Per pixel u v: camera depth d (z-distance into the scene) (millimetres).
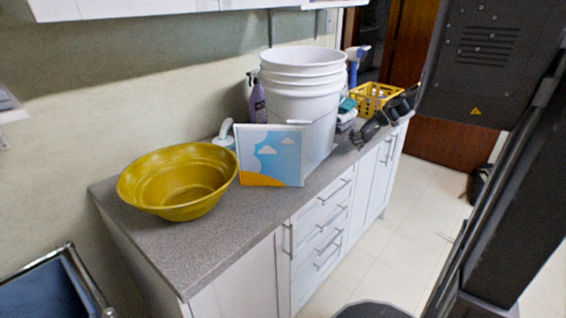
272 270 982
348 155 1080
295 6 1061
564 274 1649
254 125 817
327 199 1021
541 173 404
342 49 4410
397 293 1551
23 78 721
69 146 851
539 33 360
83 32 781
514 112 416
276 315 1151
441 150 2585
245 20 1180
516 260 483
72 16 518
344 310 1224
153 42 931
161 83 1000
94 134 892
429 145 2640
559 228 425
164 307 864
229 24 1128
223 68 1179
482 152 2364
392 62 2595
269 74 890
